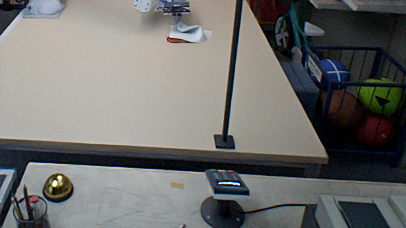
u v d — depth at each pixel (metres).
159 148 1.325
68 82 1.704
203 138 1.357
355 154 2.433
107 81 1.703
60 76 1.751
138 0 2.105
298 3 4.042
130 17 2.332
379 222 0.850
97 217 1.075
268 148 1.305
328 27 3.330
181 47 1.970
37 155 2.498
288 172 2.315
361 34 2.794
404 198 0.892
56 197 1.122
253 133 1.374
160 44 2.006
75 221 1.065
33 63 1.863
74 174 1.219
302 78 2.357
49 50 1.979
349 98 2.272
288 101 1.538
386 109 2.184
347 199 0.915
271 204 1.099
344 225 0.854
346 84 2.134
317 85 2.451
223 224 1.039
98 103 1.559
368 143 2.315
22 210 1.043
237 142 1.335
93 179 1.198
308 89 2.254
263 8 4.194
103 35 2.120
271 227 1.033
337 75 2.374
